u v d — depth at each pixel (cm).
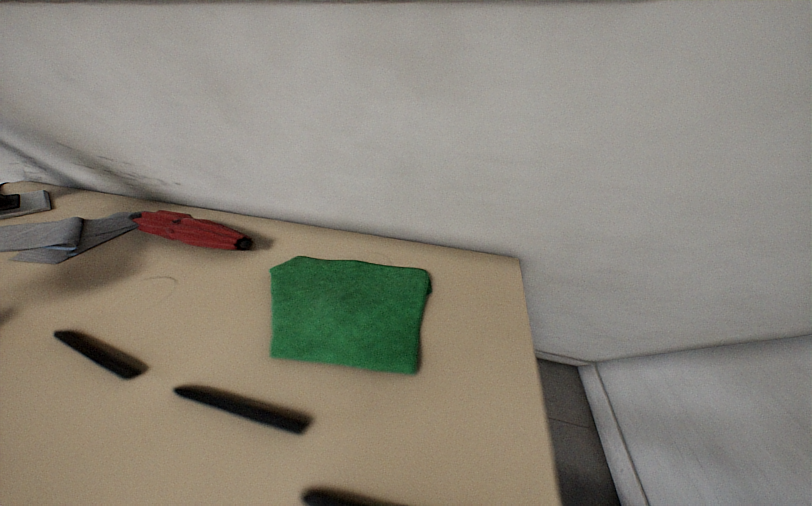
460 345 22.8
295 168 29.7
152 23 18.9
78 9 19.2
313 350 20.6
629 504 54.6
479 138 21.1
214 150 30.1
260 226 39.2
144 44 20.4
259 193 36.2
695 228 24.3
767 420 38.3
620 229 26.6
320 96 21.0
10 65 25.6
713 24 12.8
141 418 17.0
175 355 20.8
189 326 23.3
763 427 38.5
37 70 25.4
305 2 15.7
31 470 14.6
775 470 36.2
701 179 19.9
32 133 35.7
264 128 25.4
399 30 15.9
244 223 39.8
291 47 18.2
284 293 25.7
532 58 15.6
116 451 15.4
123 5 18.2
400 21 15.5
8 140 38.9
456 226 32.6
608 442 64.2
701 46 13.6
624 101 16.5
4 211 38.3
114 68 23.1
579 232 28.4
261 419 16.7
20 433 16.0
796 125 15.6
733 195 20.5
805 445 34.2
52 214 39.5
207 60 20.4
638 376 62.0
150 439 16.0
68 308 24.4
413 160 24.7
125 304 25.1
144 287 27.2
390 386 19.5
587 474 60.8
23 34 22.1
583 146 19.7
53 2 19.1
